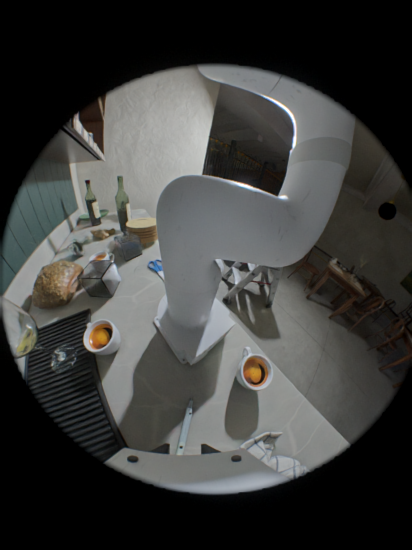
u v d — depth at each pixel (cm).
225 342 25.7
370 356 106.3
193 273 11.0
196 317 17.0
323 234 354.6
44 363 9.2
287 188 9.9
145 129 57.0
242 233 8.5
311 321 152.1
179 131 72.4
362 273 269.5
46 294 15.2
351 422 42.4
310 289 219.1
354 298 123.9
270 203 8.1
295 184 8.8
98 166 57.1
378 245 204.7
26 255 15.0
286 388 18.8
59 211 33.7
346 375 87.3
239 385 19.0
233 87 48.1
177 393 16.1
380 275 216.2
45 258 24.1
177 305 15.0
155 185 101.4
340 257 325.6
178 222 7.9
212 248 9.4
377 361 97.1
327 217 7.9
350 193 225.3
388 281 194.4
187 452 8.8
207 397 16.5
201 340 18.1
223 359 22.7
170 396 15.4
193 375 19.2
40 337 11.7
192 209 7.5
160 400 14.5
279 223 8.4
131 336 21.6
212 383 18.7
